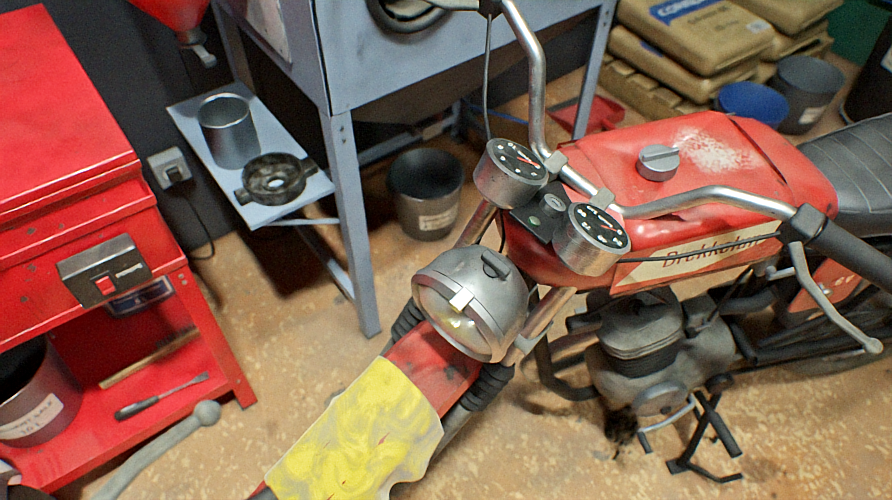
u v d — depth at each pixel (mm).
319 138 1996
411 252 1979
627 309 1110
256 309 1831
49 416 1352
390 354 923
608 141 888
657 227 789
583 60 2627
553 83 2578
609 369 1240
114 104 1517
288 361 1720
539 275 831
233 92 1528
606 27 1506
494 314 725
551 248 794
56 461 1372
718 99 2327
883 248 1015
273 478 837
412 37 1148
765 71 2449
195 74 1596
